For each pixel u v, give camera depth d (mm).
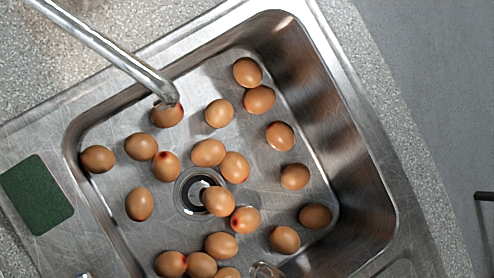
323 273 714
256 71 841
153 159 831
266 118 871
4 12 729
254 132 867
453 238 664
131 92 757
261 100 833
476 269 1488
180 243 834
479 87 1615
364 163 716
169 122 829
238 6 728
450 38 1649
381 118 701
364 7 1668
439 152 1575
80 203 681
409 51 1640
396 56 1637
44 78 713
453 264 656
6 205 679
